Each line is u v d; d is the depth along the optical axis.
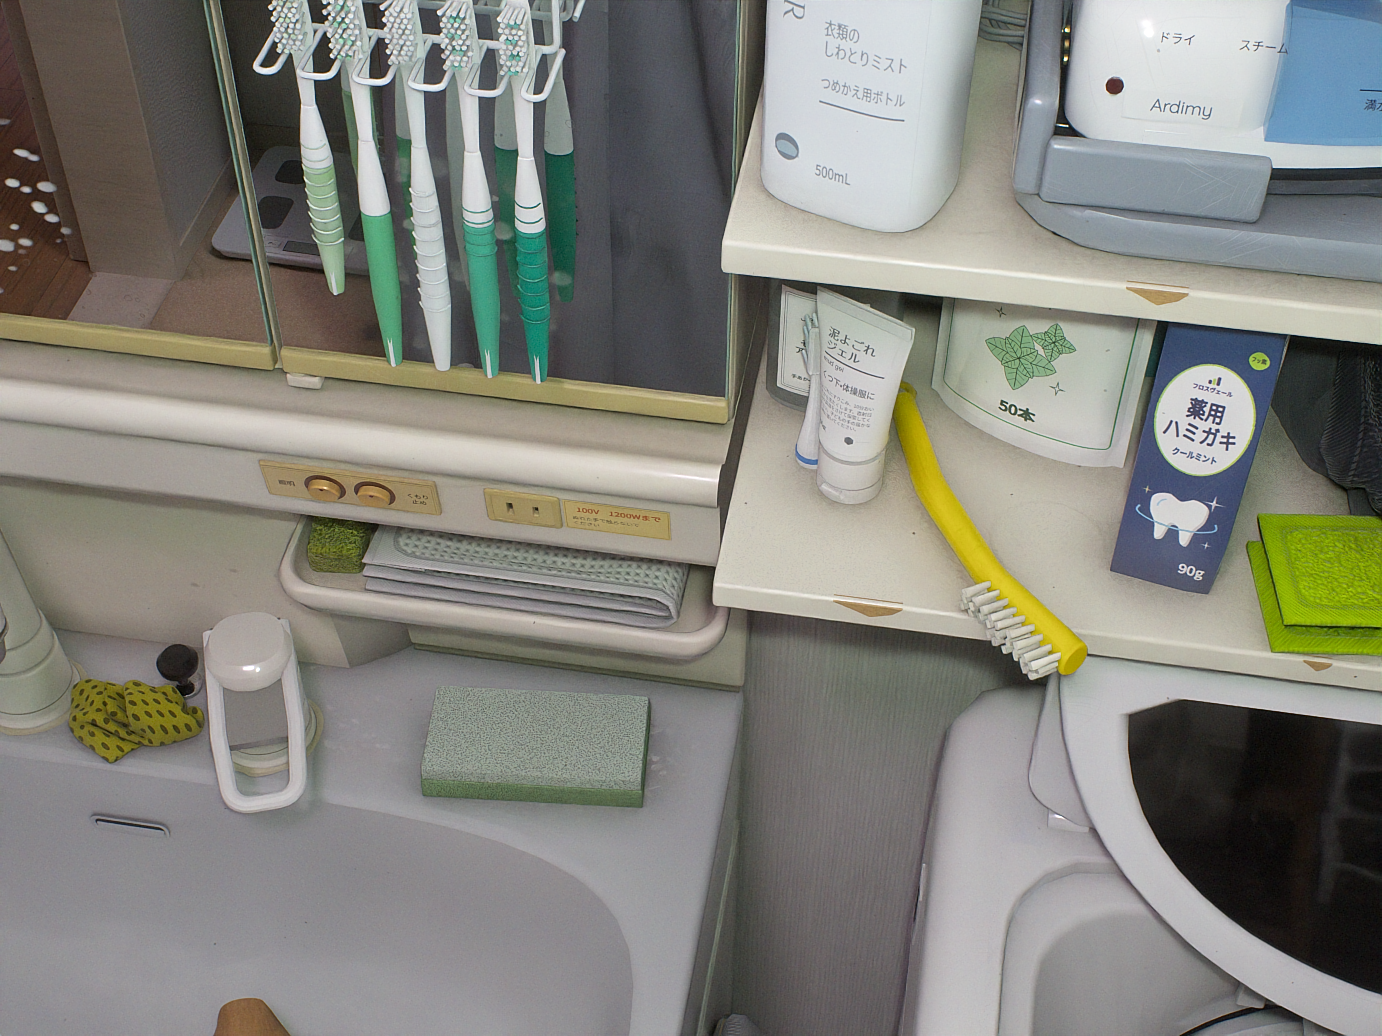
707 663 1.230
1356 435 0.813
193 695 1.234
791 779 1.340
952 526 0.846
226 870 1.236
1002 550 0.855
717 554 0.938
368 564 1.096
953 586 0.839
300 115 0.773
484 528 0.954
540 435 0.915
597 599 1.080
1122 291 0.693
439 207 0.798
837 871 1.409
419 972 1.238
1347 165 0.682
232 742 1.131
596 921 1.146
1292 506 0.876
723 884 1.292
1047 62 0.683
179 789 1.201
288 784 1.120
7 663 1.180
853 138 0.685
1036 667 0.793
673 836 1.163
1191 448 0.783
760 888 1.441
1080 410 0.870
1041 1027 0.962
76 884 1.262
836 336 0.824
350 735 1.215
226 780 1.117
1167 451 0.788
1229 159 0.669
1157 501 0.808
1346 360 0.830
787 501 0.875
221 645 1.155
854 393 0.830
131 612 1.248
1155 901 0.906
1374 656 0.813
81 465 0.967
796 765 1.328
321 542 1.098
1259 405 0.756
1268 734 0.909
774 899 1.448
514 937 1.202
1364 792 0.927
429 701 1.234
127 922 1.265
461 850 1.181
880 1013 1.537
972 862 0.975
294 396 0.934
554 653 1.248
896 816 1.351
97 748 1.194
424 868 1.199
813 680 1.262
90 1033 1.231
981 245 0.707
